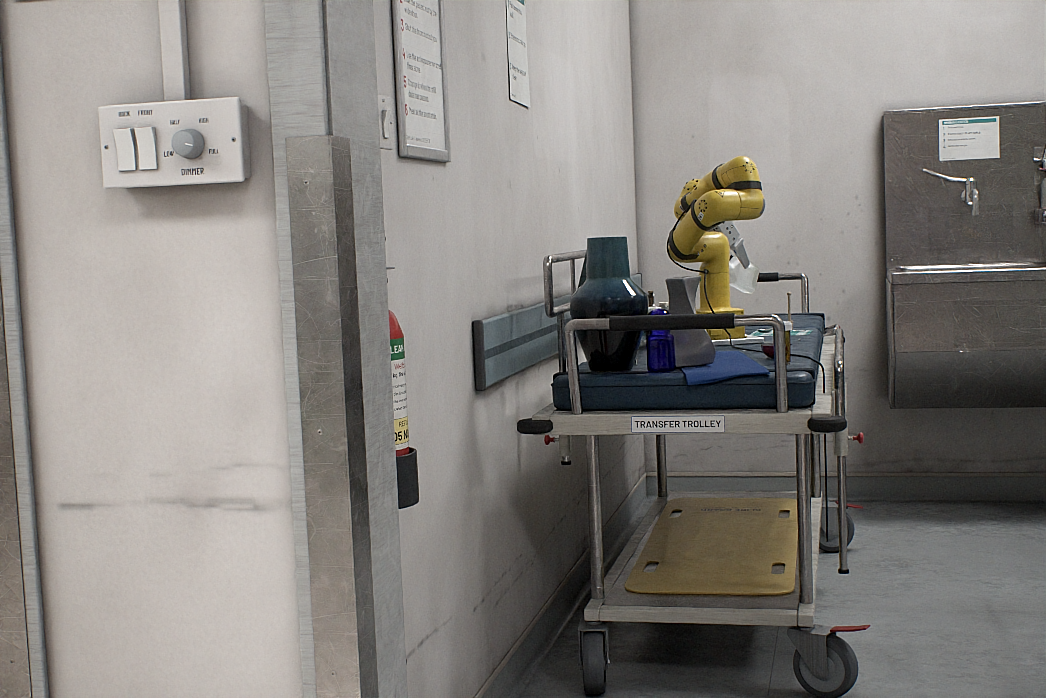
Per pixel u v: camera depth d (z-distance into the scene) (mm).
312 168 1497
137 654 1618
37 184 1590
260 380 1550
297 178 1502
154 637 1611
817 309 5271
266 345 1544
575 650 3583
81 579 1626
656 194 5370
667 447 5455
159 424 1583
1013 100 5040
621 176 5054
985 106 4985
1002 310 4595
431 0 2715
